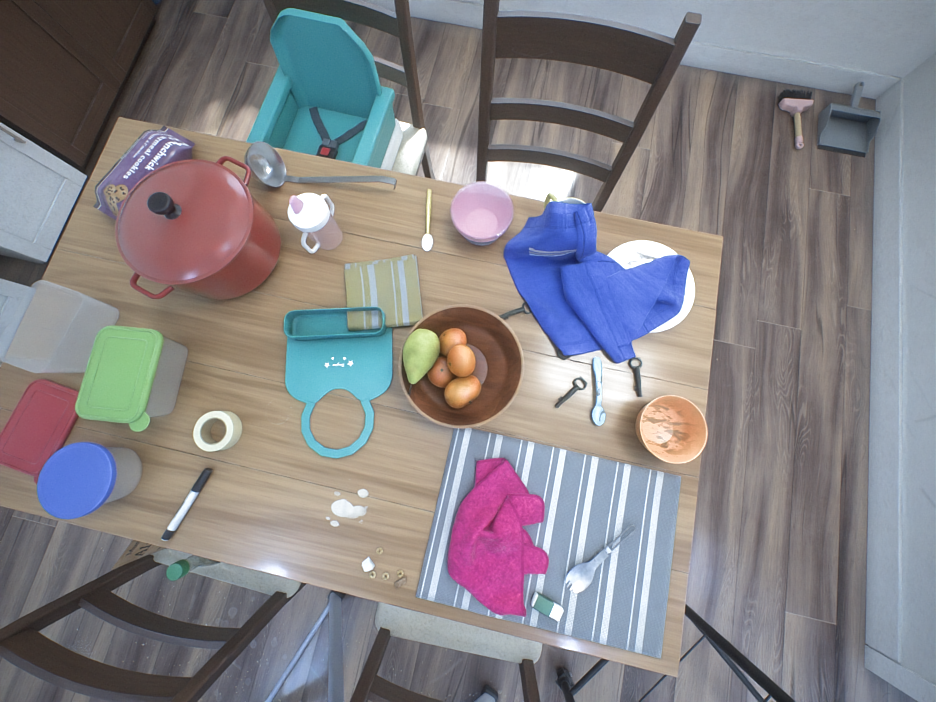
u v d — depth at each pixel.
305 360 0.666
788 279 1.487
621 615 0.585
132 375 0.585
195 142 0.757
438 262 0.704
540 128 1.625
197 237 0.569
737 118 1.631
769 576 1.279
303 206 0.622
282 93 0.906
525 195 1.563
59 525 1.320
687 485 0.625
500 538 0.574
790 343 1.436
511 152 0.908
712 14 1.483
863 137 1.606
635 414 0.648
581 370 0.664
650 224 0.718
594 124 0.798
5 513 1.329
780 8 1.417
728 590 1.271
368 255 0.708
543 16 0.632
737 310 1.463
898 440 1.270
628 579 0.596
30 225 1.391
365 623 1.256
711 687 1.216
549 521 0.614
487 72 0.720
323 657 1.237
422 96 1.660
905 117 1.505
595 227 0.603
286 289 0.695
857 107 1.568
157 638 0.698
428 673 1.227
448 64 1.692
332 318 0.679
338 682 0.943
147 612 0.742
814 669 1.225
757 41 1.540
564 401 0.645
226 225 0.577
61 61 1.387
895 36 1.423
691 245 0.709
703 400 0.652
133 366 0.588
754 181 1.571
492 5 0.619
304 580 0.600
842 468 1.347
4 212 1.313
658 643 0.578
